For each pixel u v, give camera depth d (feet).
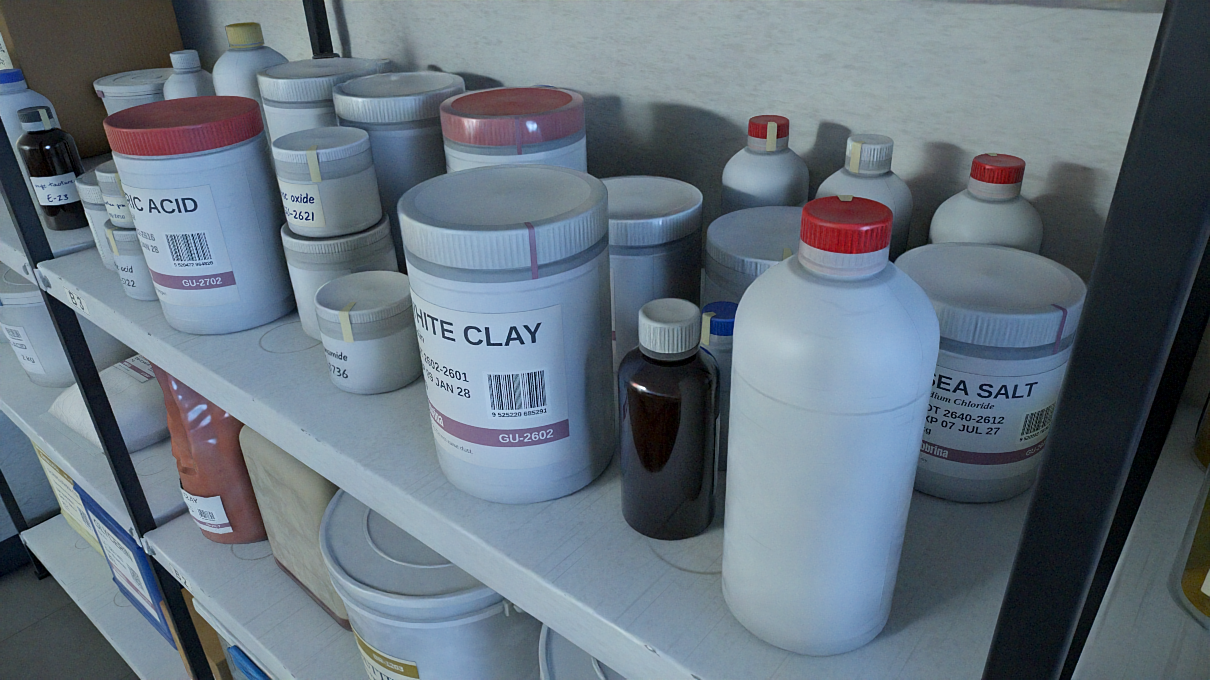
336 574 2.301
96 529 5.527
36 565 6.739
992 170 1.846
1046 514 0.840
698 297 2.219
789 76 2.424
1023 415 1.603
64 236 3.282
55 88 4.103
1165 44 0.628
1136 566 1.546
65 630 6.303
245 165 2.342
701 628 1.449
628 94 2.830
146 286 2.687
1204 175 0.644
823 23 2.298
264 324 2.533
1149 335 0.714
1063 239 2.114
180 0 4.575
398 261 2.701
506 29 3.079
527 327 1.547
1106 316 0.730
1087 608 2.320
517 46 3.076
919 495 1.743
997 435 1.620
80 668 5.984
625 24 2.726
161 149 2.209
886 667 1.365
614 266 2.057
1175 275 0.684
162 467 4.100
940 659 1.376
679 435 1.516
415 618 2.259
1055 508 0.832
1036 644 0.908
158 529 3.694
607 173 3.033
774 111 2.500
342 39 3.756
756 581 1.362
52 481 6.265
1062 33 1.940
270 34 4.123
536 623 2.465
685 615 1.476
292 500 2.922
